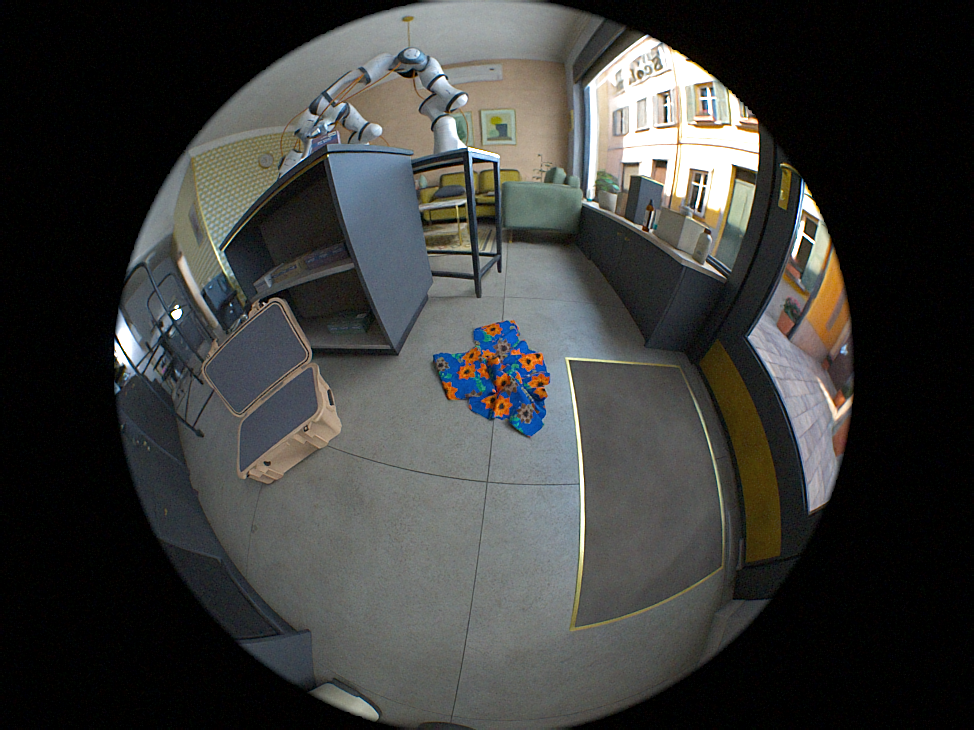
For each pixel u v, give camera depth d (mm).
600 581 286
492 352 804
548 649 164
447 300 1096
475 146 1863
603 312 974
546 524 423
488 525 434
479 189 2308
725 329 477
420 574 341
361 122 466
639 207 704
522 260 1432
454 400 688
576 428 590
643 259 729
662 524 343
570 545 376
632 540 341
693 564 207
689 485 389
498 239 1113
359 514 439
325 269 502
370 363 824
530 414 613
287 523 366
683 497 372
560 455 544
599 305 1017
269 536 306
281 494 430
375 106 1114
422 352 844
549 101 1120
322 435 541
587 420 602
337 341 789
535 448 566
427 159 579
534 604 276
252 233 461
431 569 353
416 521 441
